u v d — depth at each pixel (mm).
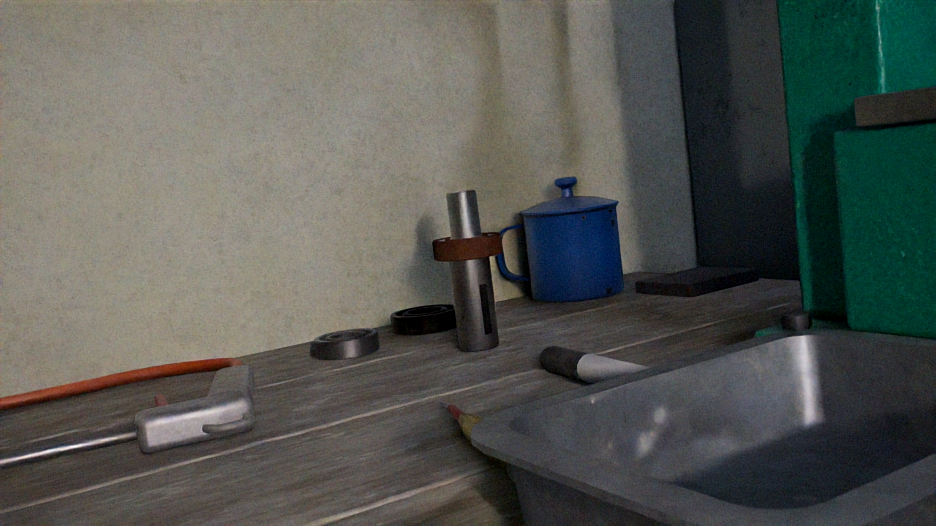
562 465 285
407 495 408
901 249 486
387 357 715
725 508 238
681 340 647
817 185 552
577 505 300
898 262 489
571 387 555
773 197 972
